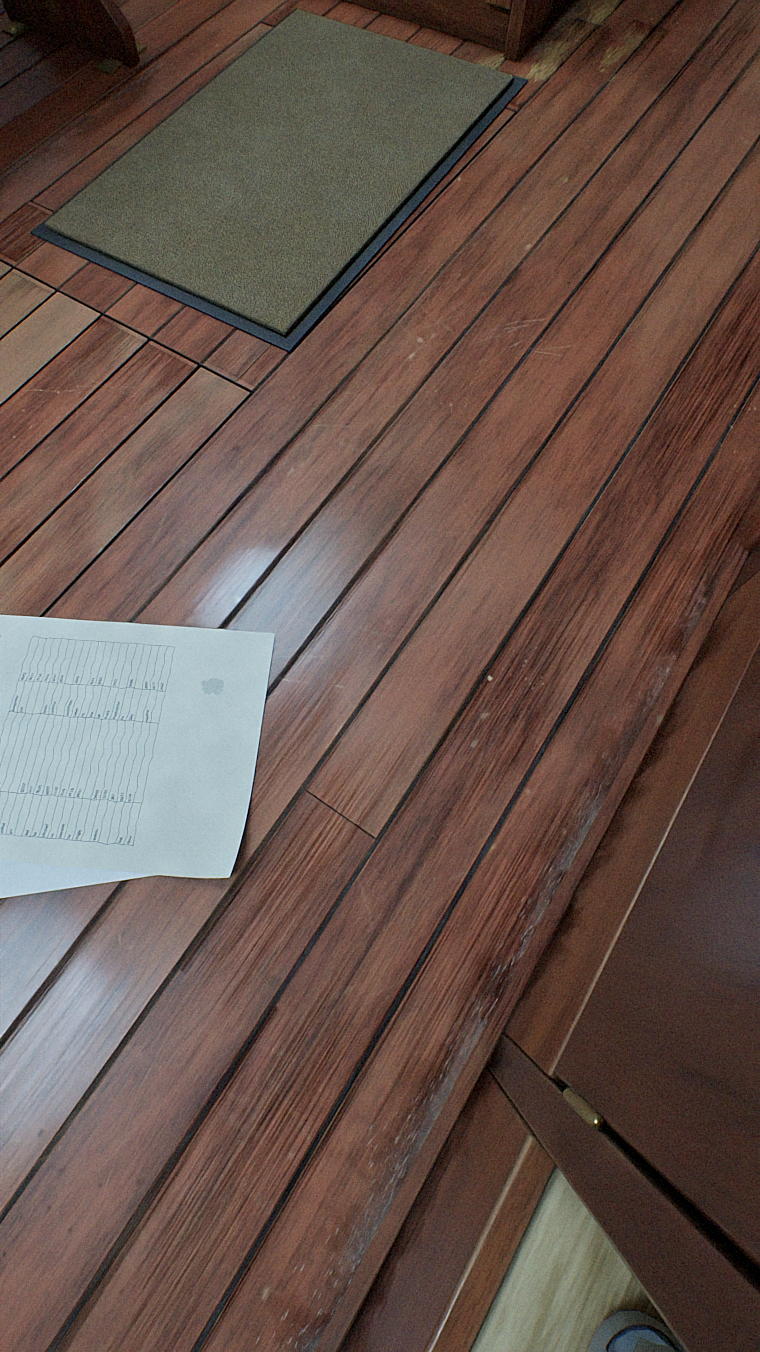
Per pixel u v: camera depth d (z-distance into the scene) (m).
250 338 0.685
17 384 0.670
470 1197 0.323
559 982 0.383
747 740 0.331
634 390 0.643
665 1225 0.184
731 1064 0.197
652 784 0.439
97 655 0.545
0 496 0.615
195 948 0.457
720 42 0.873
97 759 0.509
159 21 0.934
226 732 0.516
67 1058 0.433
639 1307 0.286
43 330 0.699
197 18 0.934
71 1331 0.379
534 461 0.614
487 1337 0.283
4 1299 0.386
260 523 0.594
